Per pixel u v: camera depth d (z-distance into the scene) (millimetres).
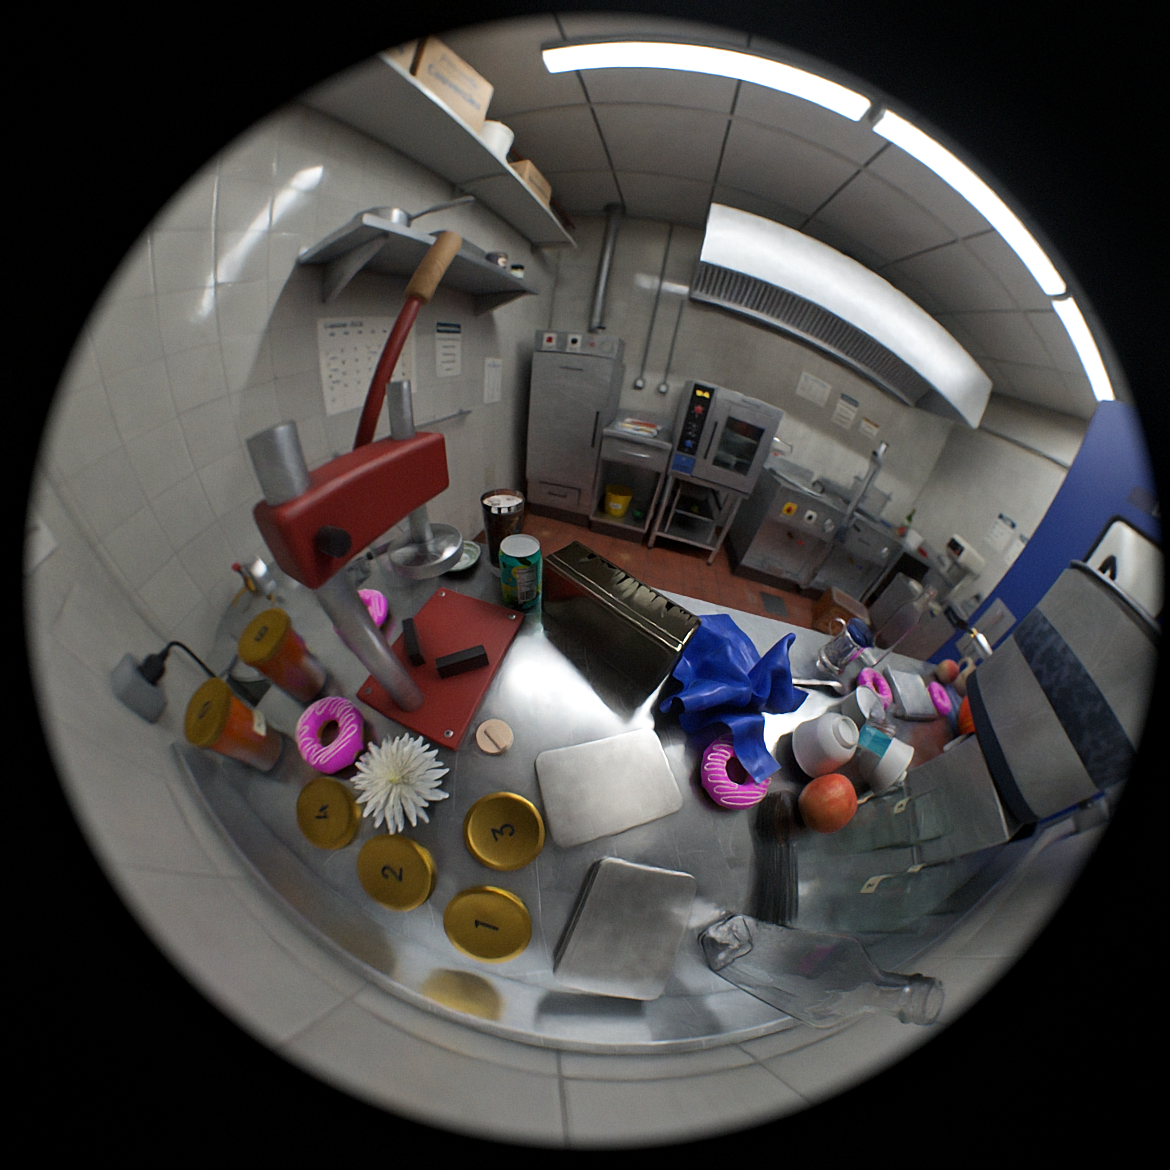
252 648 180
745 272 780
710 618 492
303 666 243
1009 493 617
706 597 1928
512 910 151
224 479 313
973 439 898
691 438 1605
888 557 1602
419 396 960
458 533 292
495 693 346
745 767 275
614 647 374
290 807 149
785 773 293
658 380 1941
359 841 162
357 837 164
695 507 2120
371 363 648
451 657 327
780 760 309
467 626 402
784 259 652
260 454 77
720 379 1807
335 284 311
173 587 206
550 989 87
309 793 170
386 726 275
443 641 374
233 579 401
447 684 327
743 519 2156
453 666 325
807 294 741
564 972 97
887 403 1372
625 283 1453
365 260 289
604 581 372
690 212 828
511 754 290
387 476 166
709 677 363
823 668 447
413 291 147
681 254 1194
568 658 407
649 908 155
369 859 147
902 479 1700
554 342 1415
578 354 1498
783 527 1874
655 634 315
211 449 247
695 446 1631
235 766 138
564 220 1041
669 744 325
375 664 214
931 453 1396
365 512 156
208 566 312
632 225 1085
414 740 273
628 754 285
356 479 140
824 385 1537
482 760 277
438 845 191
